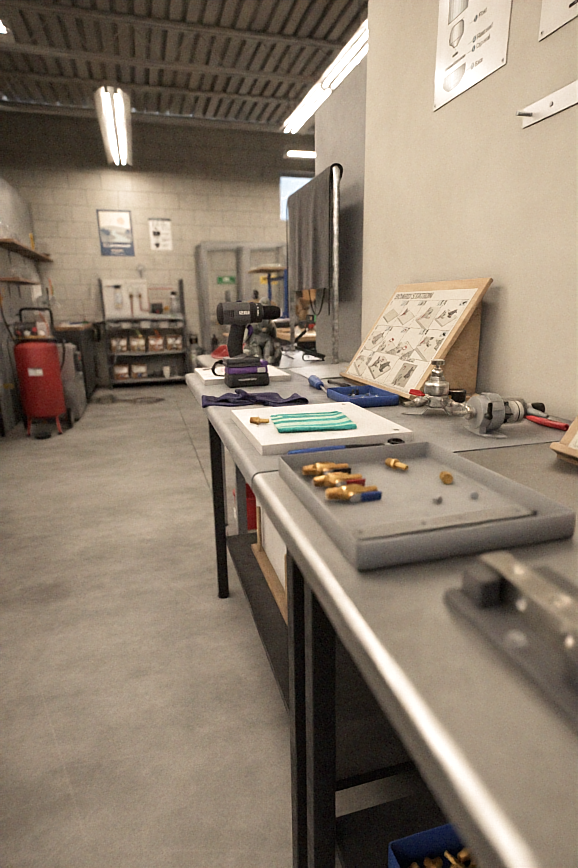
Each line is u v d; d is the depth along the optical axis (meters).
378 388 1.360
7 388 5.011
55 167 6.831
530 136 1.120
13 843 1.162
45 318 4.673
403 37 1.579
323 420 1.006
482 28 1.237
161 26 4.772
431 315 1.367
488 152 1.251
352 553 0.494
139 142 7.025
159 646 1.795
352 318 2.147
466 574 0.421
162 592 2.127
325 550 0.531
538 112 1.091
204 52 5.329
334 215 1.942
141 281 7.280
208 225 7.500
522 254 1.168
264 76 5.058
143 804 1.239
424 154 1.516
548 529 0.538
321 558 0.515
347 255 2.144
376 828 0.918
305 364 2.112
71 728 1.462
